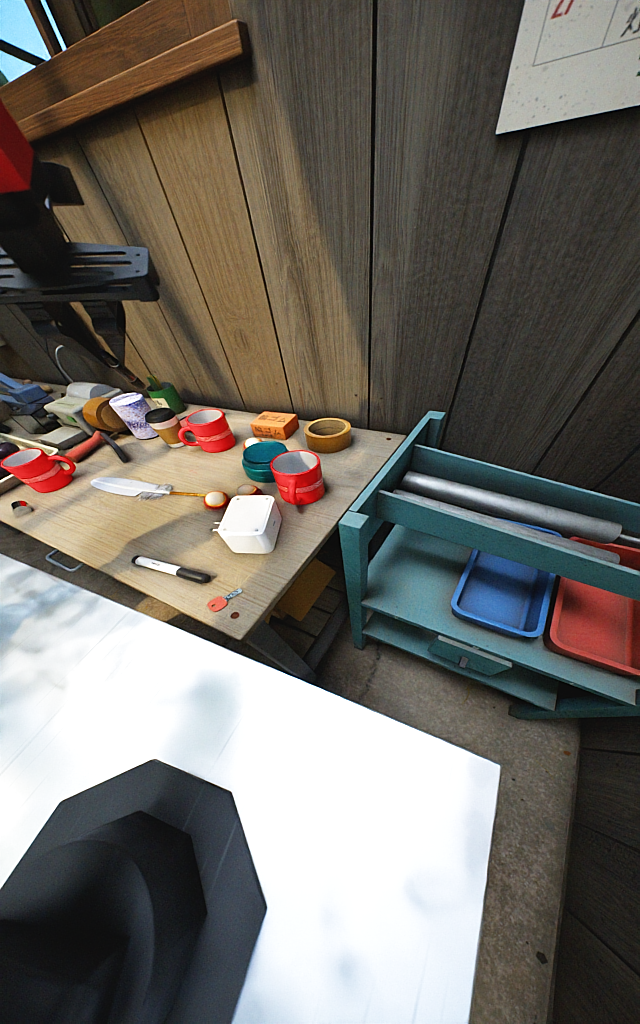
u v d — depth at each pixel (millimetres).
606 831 660
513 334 480
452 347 533
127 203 572
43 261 240
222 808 290
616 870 592
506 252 411
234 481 667
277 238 513
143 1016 186
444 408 630
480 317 481
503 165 356
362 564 516
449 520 465
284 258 533
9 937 197
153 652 413
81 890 219
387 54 331
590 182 340
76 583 1463
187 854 264
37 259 239
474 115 338
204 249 580
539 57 294
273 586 471
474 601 632
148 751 335
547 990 607
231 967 228
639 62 276
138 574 519
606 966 531
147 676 391
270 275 566
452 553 722
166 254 620
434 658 797
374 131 383
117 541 580
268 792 300
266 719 343
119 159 520
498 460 673
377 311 538
